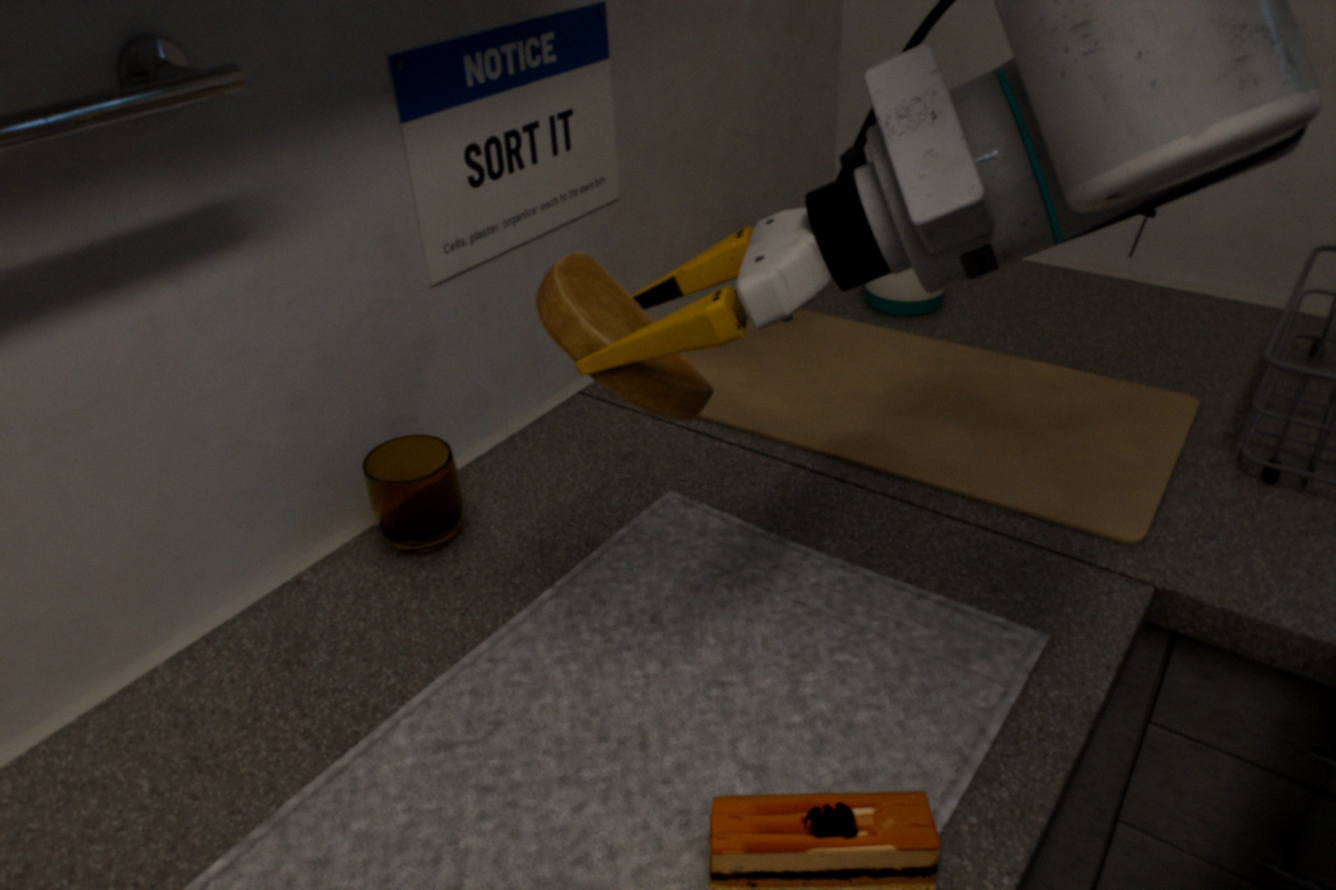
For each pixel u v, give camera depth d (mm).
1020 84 487
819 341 1188
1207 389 1062
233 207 733
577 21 963
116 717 734
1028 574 824
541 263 1026
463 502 947
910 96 493
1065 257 1358
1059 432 995
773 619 785
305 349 820
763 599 806
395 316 888
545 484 967
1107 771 977
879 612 787
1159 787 949
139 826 652
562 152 1000
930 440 994
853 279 551
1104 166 400
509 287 998
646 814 637
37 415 662
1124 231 1296
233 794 671
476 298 964
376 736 703
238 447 796
